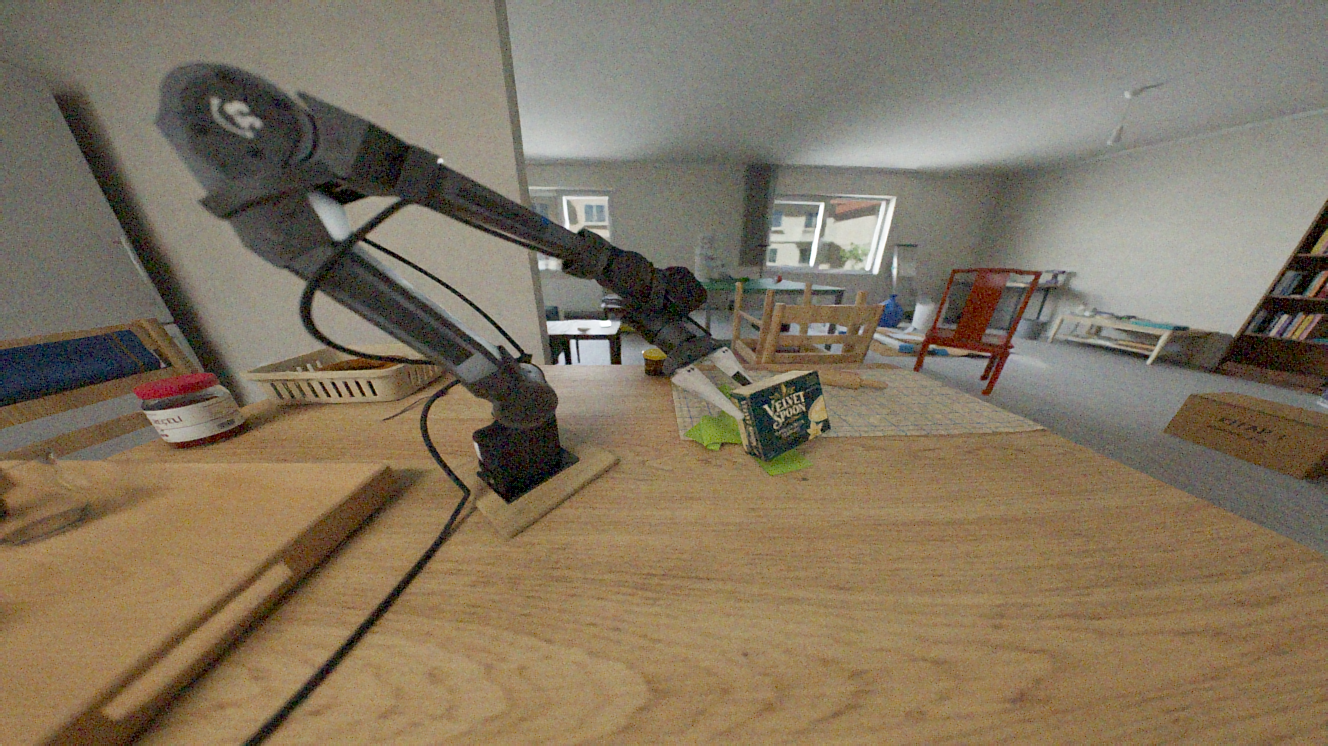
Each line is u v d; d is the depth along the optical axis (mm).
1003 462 393
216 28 1052
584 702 173
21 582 214
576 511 312
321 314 1474
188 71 145
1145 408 1904
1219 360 2516
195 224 1294
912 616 218
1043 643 199
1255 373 2347
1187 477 1259
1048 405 1948
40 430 1002
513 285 1467
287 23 1061
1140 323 2844
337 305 1462
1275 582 231
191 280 1382
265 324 1479
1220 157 2618
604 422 487
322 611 215
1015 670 185
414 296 242
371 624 208
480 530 287
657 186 4259
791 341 1170
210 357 1530
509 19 1625
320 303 1454
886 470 378
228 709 162
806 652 197
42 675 164
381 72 1133
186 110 147
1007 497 332
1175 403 1974
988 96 2286
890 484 354
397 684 177
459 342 265
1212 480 1236
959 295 5087
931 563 258
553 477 350
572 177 4167
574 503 323
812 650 198
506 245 1396
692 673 187
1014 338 3777
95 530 263
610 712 169
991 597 230
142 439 1239
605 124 2945
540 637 204
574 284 4598
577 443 416
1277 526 996
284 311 1460
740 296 1606
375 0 1052
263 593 214
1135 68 1858
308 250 198
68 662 171
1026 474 369
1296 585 227
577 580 243
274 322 1478
